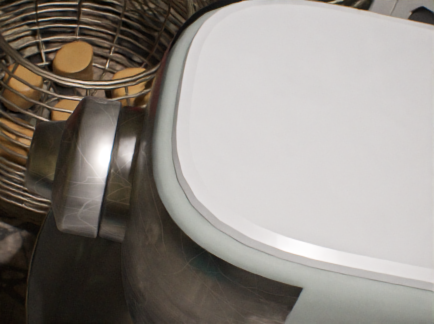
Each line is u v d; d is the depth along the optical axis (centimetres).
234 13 38.7
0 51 83.4
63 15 86.7
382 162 36.1
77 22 83.4
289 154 35.5
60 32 85.6
